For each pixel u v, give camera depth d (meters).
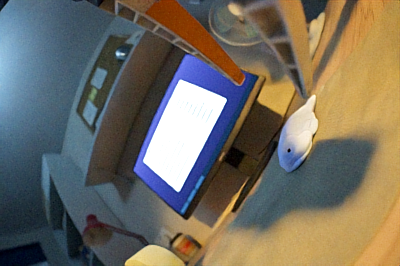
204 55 0.087
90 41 1.057
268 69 0.585
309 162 0.093
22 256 0.568
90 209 0.770
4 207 0.621
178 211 0.502
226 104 0.455
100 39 1.132
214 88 0.476
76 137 1.130
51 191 0.834
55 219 0.911
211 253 0.242
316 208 0.052
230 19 0.407
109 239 0.488
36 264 0.650
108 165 0.793
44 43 0.687
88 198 0.840
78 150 1.101
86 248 0.669
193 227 0.659
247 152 0.599
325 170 0.064
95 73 1.058
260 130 0.586
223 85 0.463
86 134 1.051
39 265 0.675
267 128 0.576
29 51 0.600
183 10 0.069
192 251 0.533
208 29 0.705
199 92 0.498
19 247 0.614
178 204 0.503
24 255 0.604
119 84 0.627
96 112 0.988
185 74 0.529
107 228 0.500
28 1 0.345
